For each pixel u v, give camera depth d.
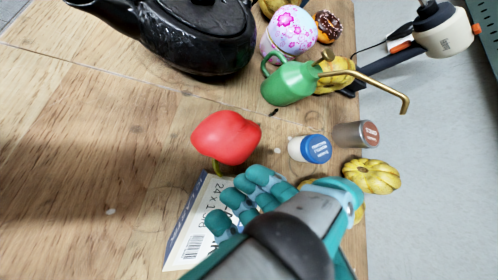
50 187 0.119
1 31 0.674
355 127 0.281
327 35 0.339
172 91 0.178
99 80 0.146
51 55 0.133
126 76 0.158
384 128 0.347
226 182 0.150
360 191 0.061
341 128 0.309
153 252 0.143
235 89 0.222
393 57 0.272
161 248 0.146
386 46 0.397
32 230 0.111
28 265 0.107
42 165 0.119
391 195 0.302
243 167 0.205
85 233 0.124
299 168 0.257
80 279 0.118
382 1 0.446
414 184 0.278
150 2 0.105
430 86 0.297
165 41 0.120
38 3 0.135
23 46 0.126
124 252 0.133
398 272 0.264
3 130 0.113
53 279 0.112
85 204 0.127
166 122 0.169
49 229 0.115
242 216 0.092
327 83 0.258
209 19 0.128
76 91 0.137
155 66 0.174
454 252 0.221
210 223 0.087
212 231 0.087
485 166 0.219
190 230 0.127
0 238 0.104
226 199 0.099
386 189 0.236
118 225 0.134
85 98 0.139
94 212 0.128
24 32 0.127
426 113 0.291
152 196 0.150
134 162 0.148
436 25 0.200
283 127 0.256
